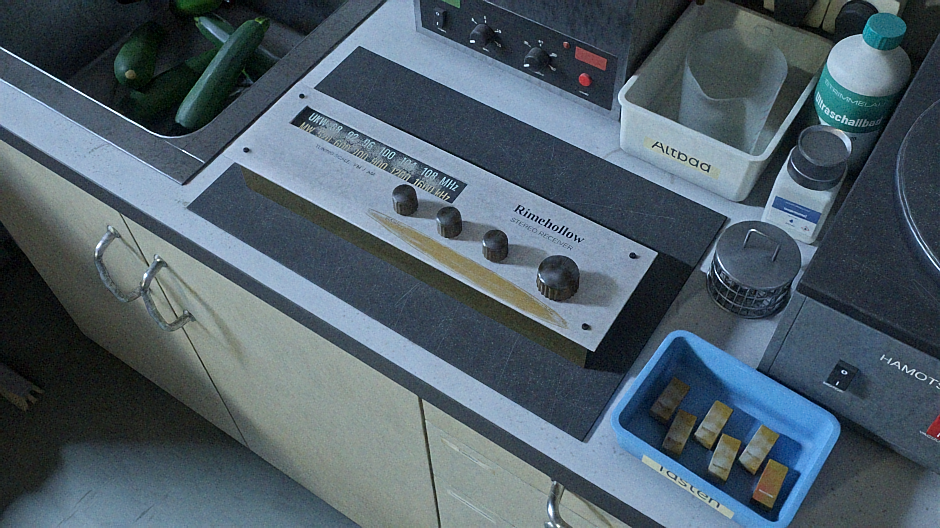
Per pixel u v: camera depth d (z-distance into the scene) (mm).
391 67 1052
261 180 922
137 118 1226
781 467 750
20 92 1050
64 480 1710
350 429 1168
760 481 744
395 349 842
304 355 1059
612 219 917
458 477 1048
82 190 1106
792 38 967
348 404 1095
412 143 911
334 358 1003
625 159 966
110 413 1787
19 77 1060
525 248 833
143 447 1744
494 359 829
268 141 918
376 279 883
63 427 1773
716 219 913
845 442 777
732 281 820
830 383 727
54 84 1052
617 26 887
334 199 872
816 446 763
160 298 1255
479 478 1006
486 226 848
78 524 1661
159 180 968
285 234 918
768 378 764
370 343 846
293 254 903
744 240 836
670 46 972
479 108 1011
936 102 753
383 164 904
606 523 879
